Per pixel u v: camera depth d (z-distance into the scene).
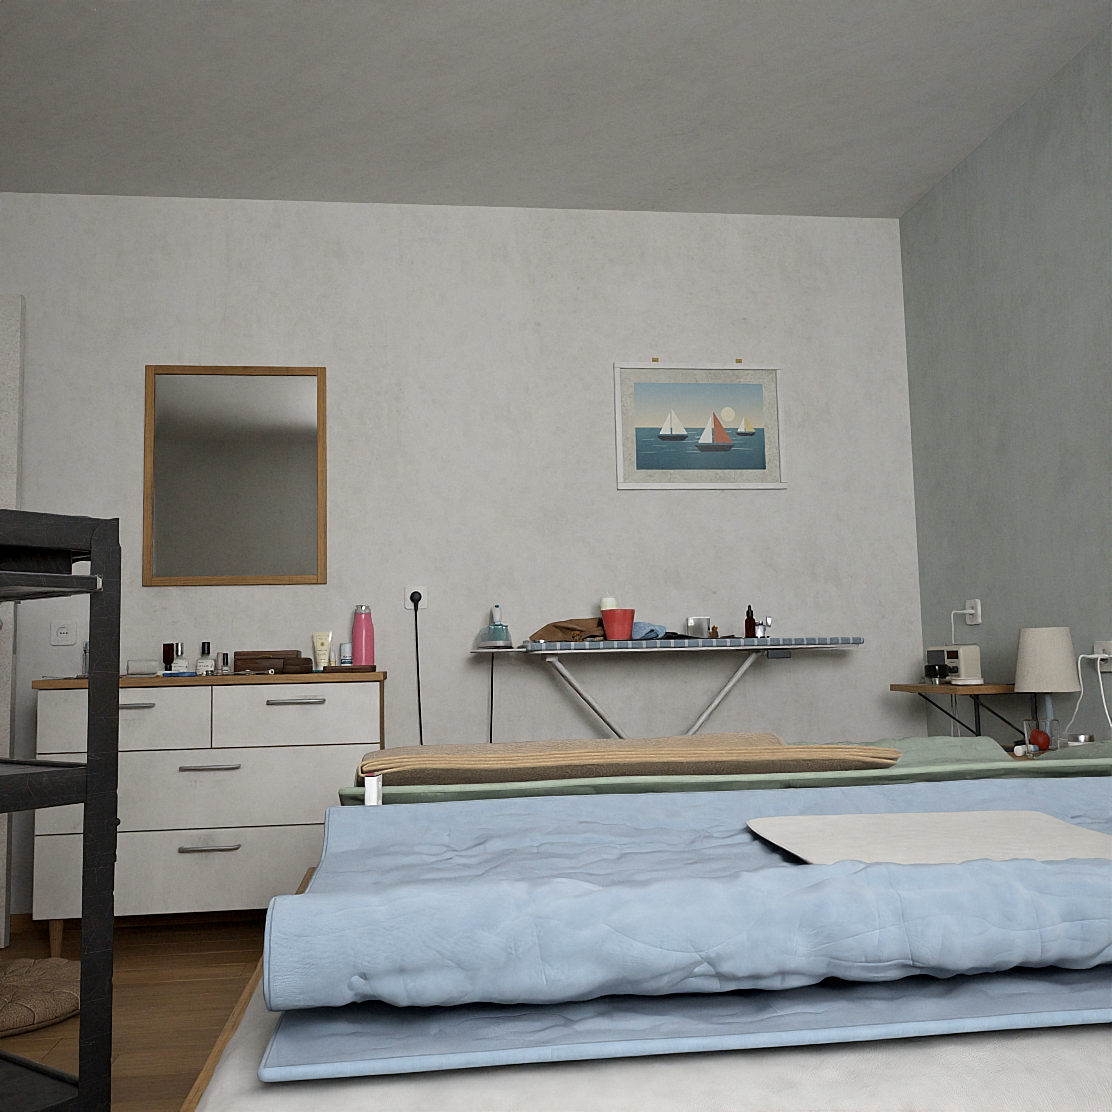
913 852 1.179
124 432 3.716
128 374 3.737
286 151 3.498
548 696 3.806
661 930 0.879
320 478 3.761
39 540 1.628
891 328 4.106
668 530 3.919
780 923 0.897
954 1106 0.829
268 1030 1.005
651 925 0.883
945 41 2.956
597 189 3.834
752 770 1.760
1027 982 0.985
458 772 1.669
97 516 3.677
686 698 3.866
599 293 3.976
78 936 3.441
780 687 3.913
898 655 3.980
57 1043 2.455
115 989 2.859
